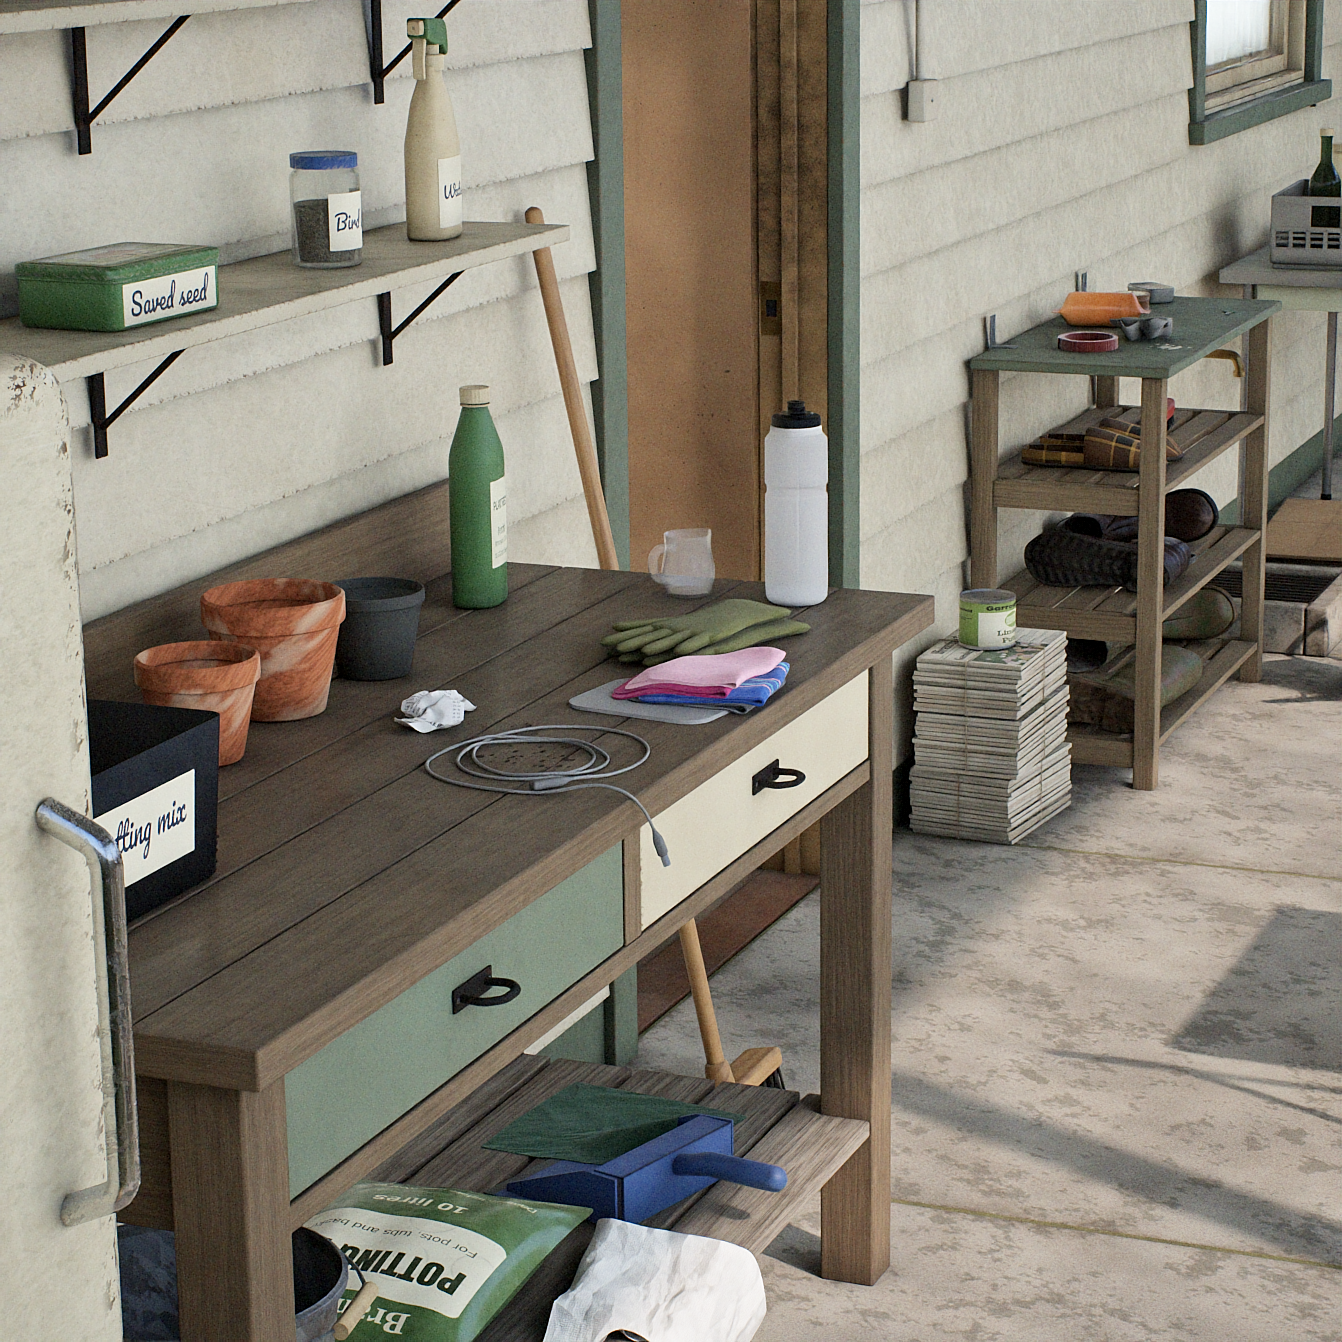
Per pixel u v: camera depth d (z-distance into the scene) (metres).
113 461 3.473
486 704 3.515
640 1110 4.103
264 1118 2.623
